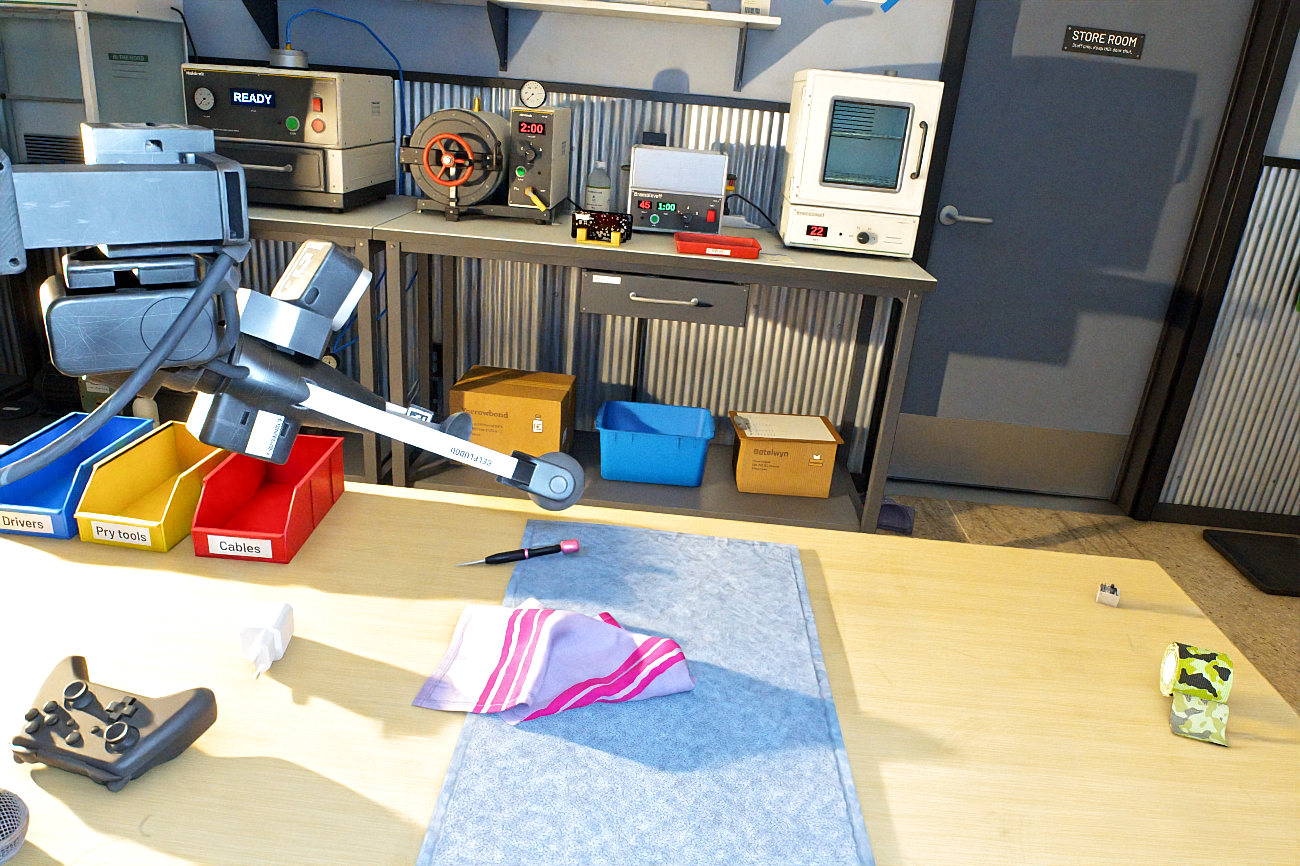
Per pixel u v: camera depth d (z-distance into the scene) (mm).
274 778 659
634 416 2779
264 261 2903
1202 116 2691
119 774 622
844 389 2962
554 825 638
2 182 318
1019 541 2834
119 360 396
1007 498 3140
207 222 377
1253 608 2540
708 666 834
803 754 731
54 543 939
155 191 360
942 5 2525
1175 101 2680
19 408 2701
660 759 712
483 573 964
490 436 2576
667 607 924
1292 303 2765
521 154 2342
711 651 857
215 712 686
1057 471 3164
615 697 759
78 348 384
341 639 830
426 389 2907
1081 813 695
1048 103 2706
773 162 2696
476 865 598
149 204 360
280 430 503
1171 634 960
